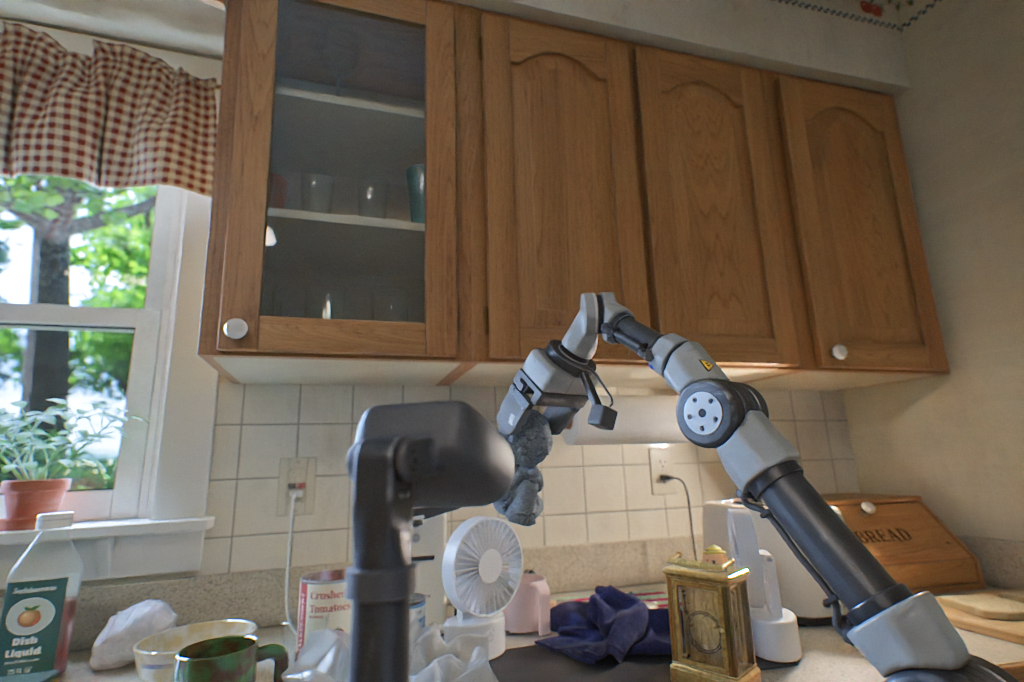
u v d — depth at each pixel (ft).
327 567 3.605
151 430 3.706
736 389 1.670
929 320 4.281
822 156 4.344
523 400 2.237
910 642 1.230
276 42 3.216
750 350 3.729
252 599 3.448
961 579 3.914
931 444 4.498
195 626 2.791
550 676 2.462
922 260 4.406
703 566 2.339
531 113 3.631
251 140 3.040
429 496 1.074
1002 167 4.111
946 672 1.195
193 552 3.431
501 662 2.651
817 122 4.436
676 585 2.424
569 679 2.423
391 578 0.837
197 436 3.564
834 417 5.170
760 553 2.777
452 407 1.005
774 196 4.101
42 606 2.749
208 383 3.649
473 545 2.740
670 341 1.859
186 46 4.058
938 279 4.491
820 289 4.032
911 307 4.289
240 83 3.093
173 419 3.546
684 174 3.901
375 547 0.850
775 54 4.379
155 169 3.620
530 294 3.350
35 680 2.437
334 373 3.459
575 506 4.241
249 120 3.061
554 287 3.399
